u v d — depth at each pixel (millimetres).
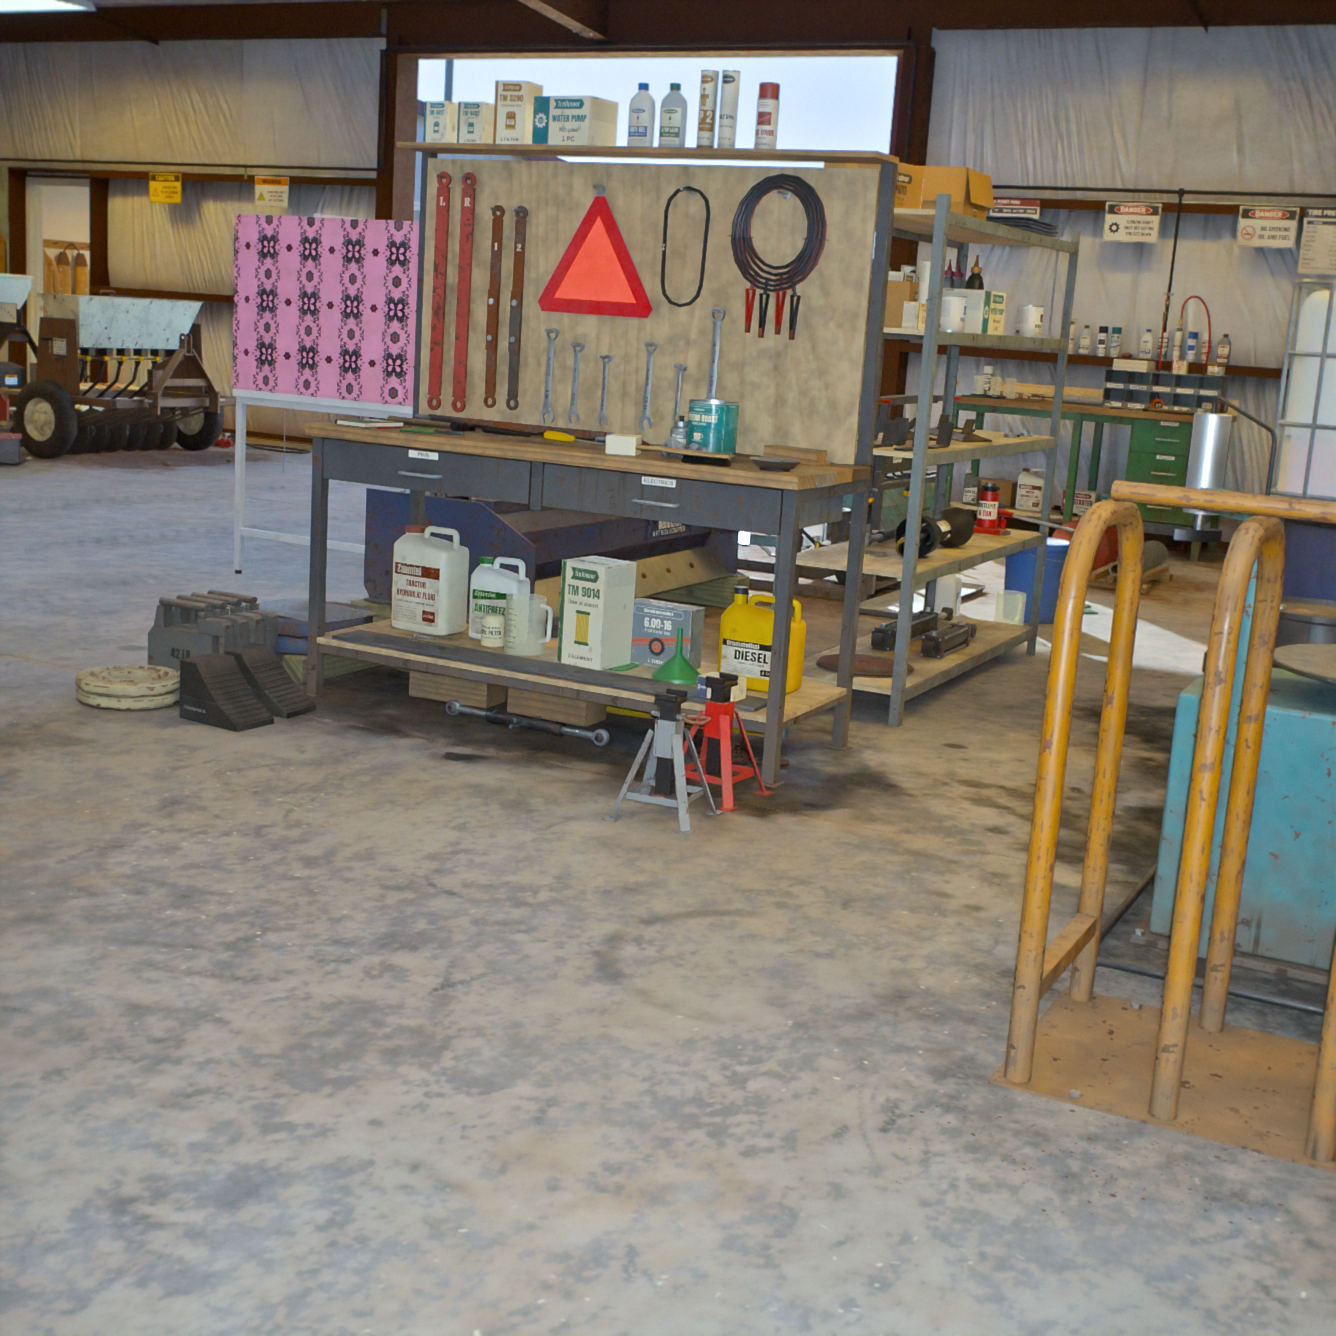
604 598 5425
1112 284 11761
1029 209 11744
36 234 16286
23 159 15808
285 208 14830
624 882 4092
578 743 5364
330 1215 2535
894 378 12351
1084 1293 2460
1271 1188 2805
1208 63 11282
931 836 4626
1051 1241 2595
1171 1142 2943
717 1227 2572
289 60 14591
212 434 13647
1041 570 7252
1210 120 11324
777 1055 3187
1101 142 11661
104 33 15203
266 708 5456
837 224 5234
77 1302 2280
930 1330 2344
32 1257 2377
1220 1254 2590
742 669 5333
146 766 4799
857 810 4827
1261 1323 2414
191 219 15311
